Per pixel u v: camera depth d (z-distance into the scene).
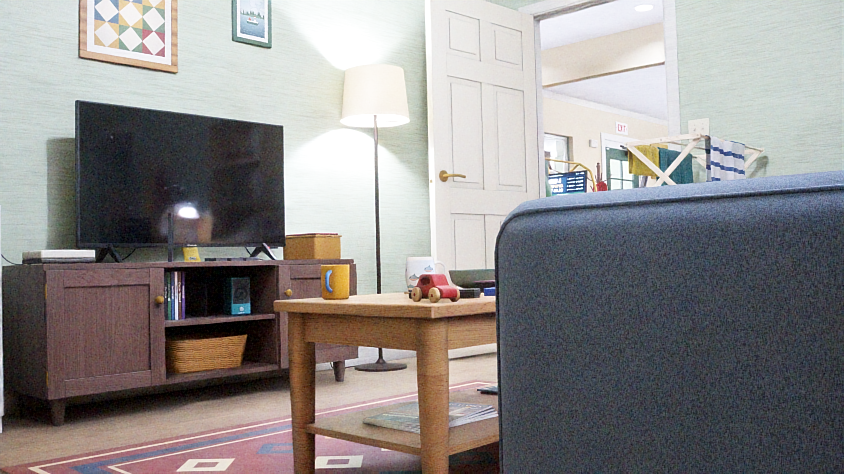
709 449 0.813
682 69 4.258
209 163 3.398
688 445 0.829
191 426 2.672
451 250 4.353
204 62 3.618
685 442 0.832
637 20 6.912
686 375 0.828
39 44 3.079
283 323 3.347
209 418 2.809
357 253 4.250
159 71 3.453
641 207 0.889
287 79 3.957
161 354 2.939
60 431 2.617
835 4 3.719
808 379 0.747
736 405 0.794
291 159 3.957
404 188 4.528
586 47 7.509
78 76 3.190
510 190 4.715
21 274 2.800
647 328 0.858
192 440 2.426
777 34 3.909
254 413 2.889
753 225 0.786
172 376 3.041
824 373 0.738
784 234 0.762
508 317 1.000
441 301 1.758
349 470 2.039
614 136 10.968
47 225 3.079
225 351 3.233
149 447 2.339
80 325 2.731
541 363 0.957
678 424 0.837
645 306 0.858
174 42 3.490
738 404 0.792
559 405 0.942
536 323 0.962
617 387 0.887
